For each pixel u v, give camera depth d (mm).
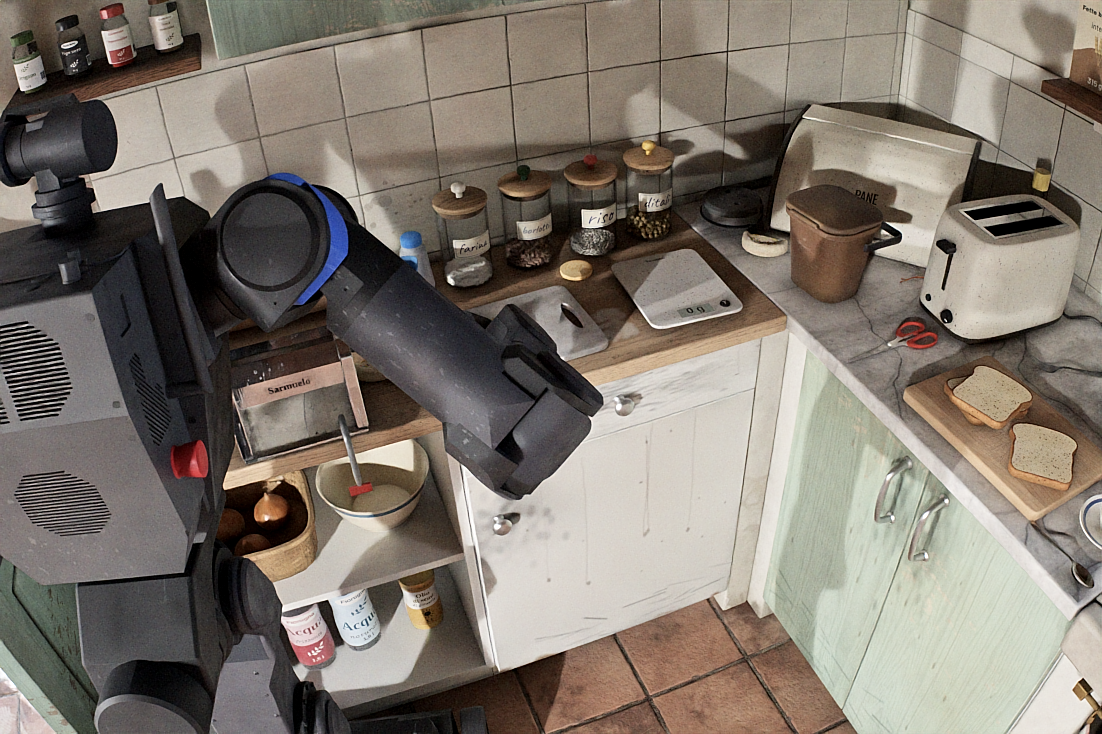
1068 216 1448
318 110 1404
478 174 1581
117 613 744
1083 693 911
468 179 1580
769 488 1763
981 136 1620
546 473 813
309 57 1347
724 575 1883
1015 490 1054
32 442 596
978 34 1545
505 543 1551
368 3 1062
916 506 1265
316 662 1756
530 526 1549
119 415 595
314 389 1206
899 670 1399
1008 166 1570
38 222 1323
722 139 1732
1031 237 1254
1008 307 1302
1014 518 1037
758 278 1540
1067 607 922
